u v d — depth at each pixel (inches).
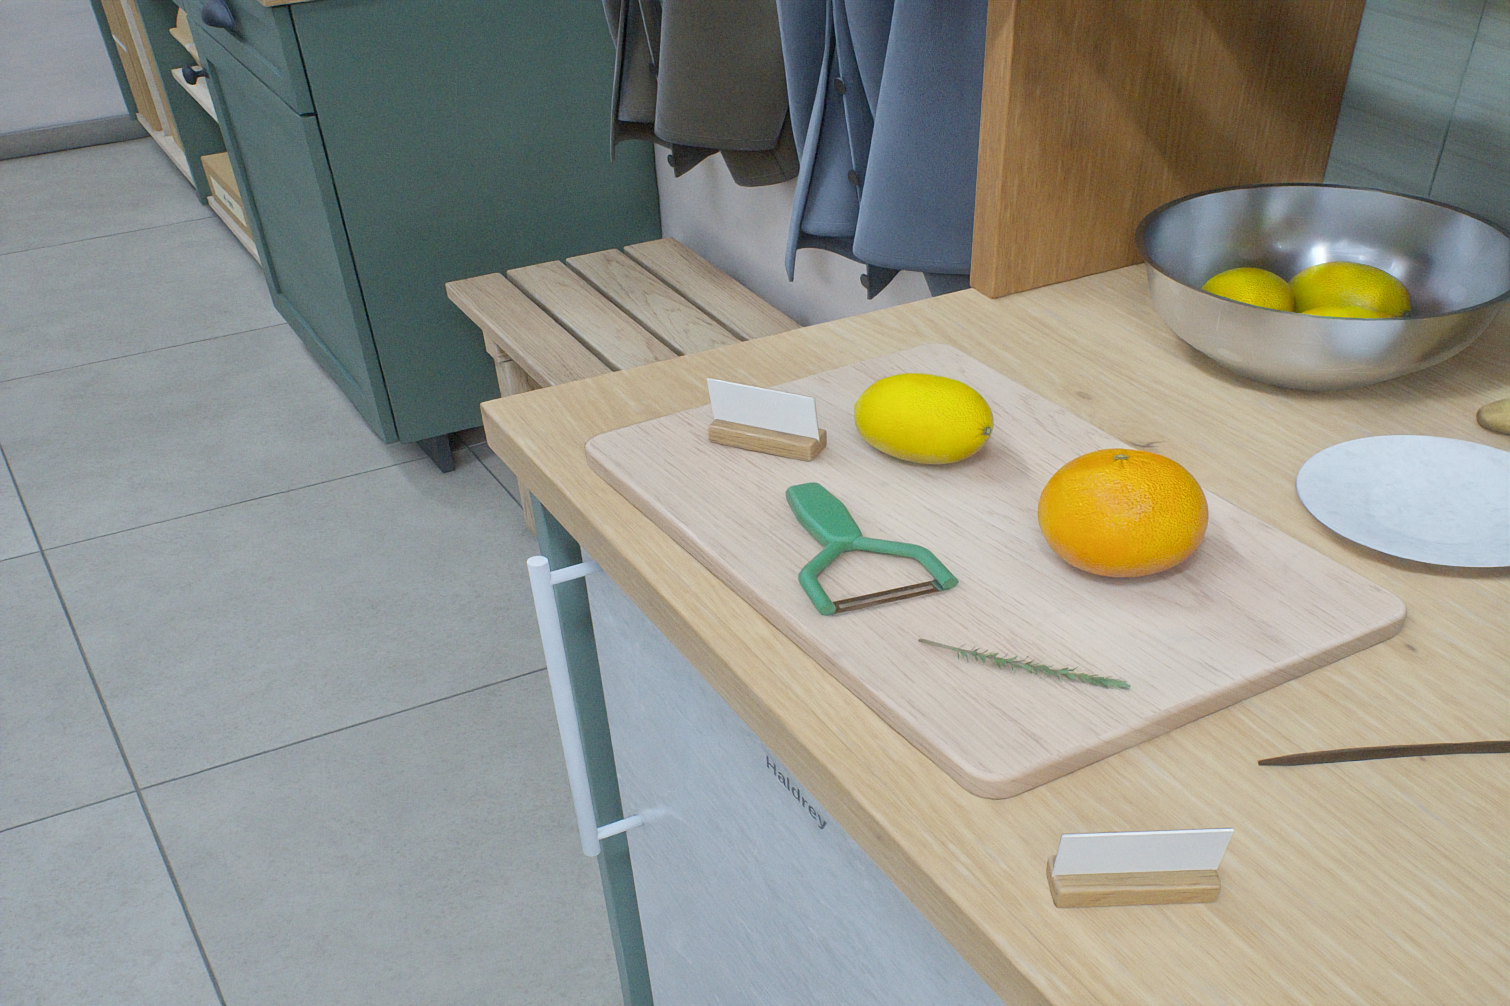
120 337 111.10
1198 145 42.08
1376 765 26.78
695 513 32.64
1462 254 38.75
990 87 38.58
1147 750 27.20
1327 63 42.30
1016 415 35.81
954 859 25.13
